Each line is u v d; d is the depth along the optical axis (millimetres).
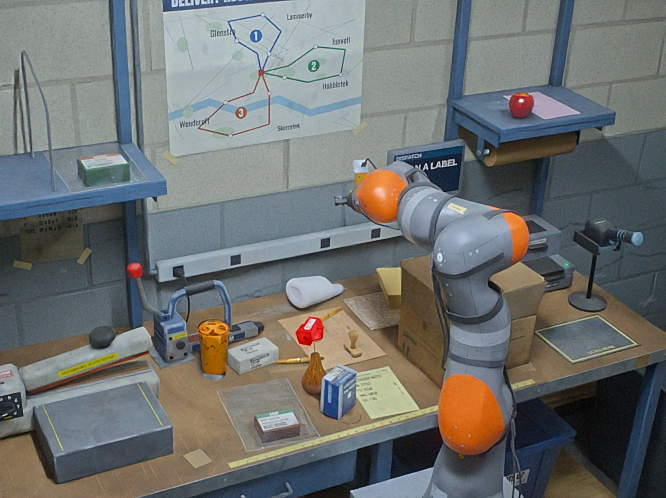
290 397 2783
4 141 2655
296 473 2626
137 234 2906
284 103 2979
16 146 2676
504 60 3281
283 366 2911
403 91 3156
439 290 2250
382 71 3089
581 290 3382
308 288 3134
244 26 2814
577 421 4241
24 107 2640
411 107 3197
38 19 2556
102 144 2748
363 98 3101
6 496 2389
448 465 2483
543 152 3229
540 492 3451
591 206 3767
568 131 3122
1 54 2552
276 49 2889
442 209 2319
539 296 2857
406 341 2963
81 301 2971
